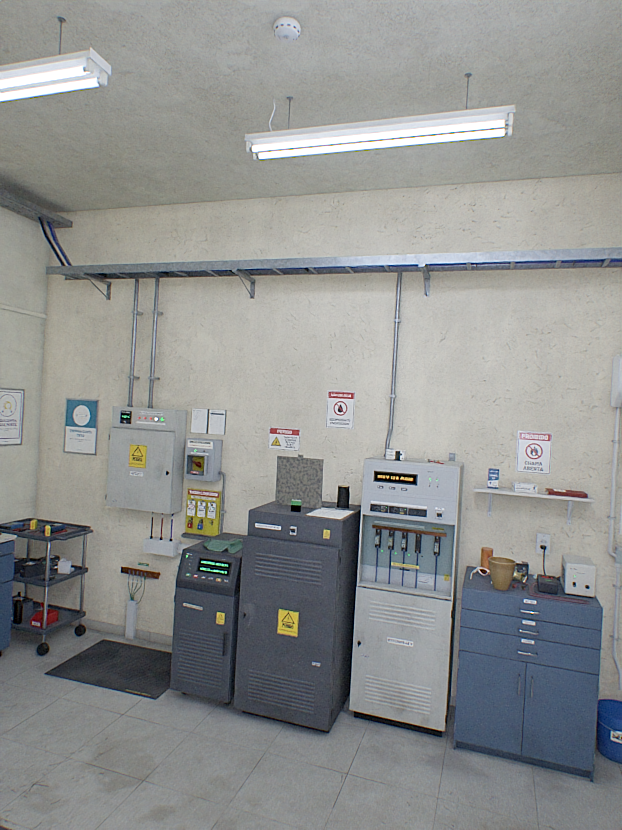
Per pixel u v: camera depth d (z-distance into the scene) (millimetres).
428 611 3255
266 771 2875
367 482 3403
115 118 3085
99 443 4546
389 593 3331
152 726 3216
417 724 3267
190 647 3468
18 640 4242
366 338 3870
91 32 2372
